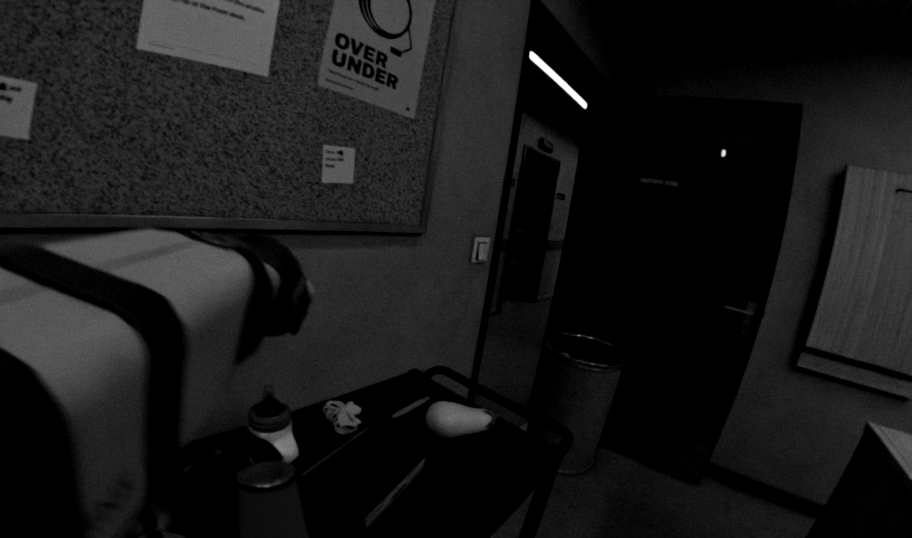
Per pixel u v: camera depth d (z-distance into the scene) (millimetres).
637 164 1769
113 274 71
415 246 933
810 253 1365
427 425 653
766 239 1391
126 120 388
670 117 1640
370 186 762
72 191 353
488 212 1159
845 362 1240
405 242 902
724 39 1532
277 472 362
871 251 1141
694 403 1606
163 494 356
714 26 1554
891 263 1085
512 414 2166
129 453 59
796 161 1382
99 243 87
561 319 2128
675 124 1627
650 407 1753
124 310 61
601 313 1931
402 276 920
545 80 3096
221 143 504
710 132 1522
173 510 360
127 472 59
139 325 63
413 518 467
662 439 1704
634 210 1794
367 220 777
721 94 1581
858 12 1062
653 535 1256
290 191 621
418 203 887
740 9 1396
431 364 1101
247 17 475
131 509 61
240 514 322
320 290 735
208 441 520
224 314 104
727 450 1601
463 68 915
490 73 1007
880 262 1116
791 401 1410
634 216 1796
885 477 499
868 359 1140
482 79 986
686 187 1616
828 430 1284
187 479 408
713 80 1598
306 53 573
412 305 974
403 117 785
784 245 1442
